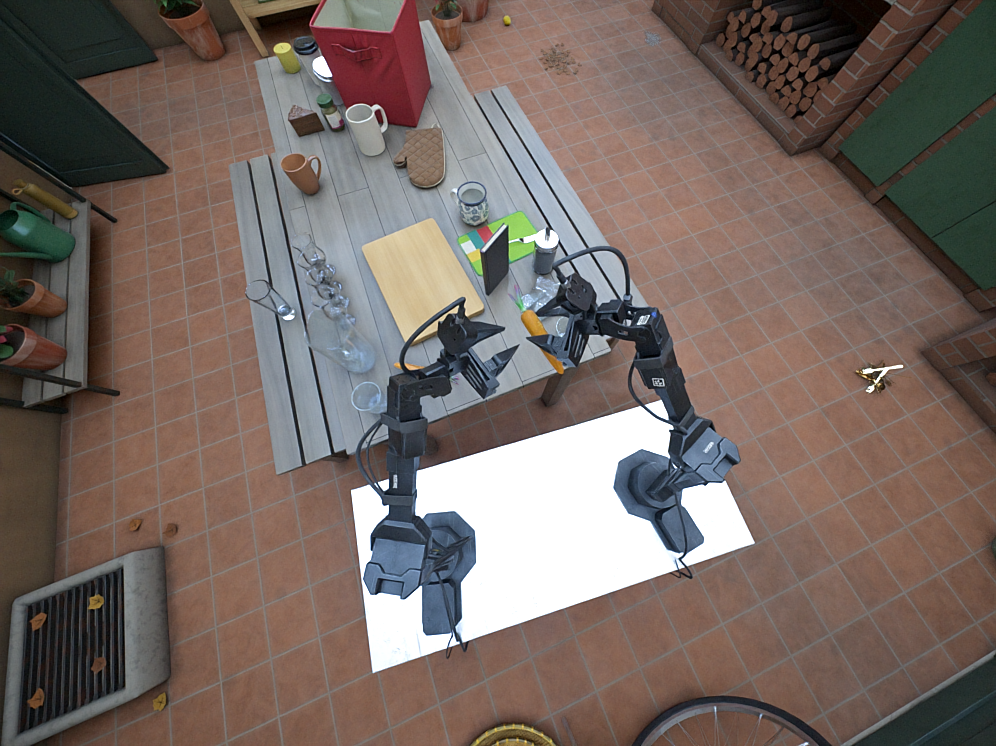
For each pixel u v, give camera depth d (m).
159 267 1.937
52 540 1.450
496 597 0.901
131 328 1.806
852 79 1.806
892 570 1.413
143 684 1.208
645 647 1.326
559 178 1.560
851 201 2.087
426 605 0.849
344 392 0.905
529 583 0.911
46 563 1.406
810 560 1.426
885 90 1.850
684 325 1.802
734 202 2.087
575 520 0.964
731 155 2.222
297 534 1.466
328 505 1.505
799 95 2.137
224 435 1.611
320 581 1.406
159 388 1.692
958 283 1.869
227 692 1.283
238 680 1.295
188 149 2.256
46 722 1.171
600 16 2.753
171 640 1.338
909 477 1.538
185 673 1.303
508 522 0.962
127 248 1.983
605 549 0.938
